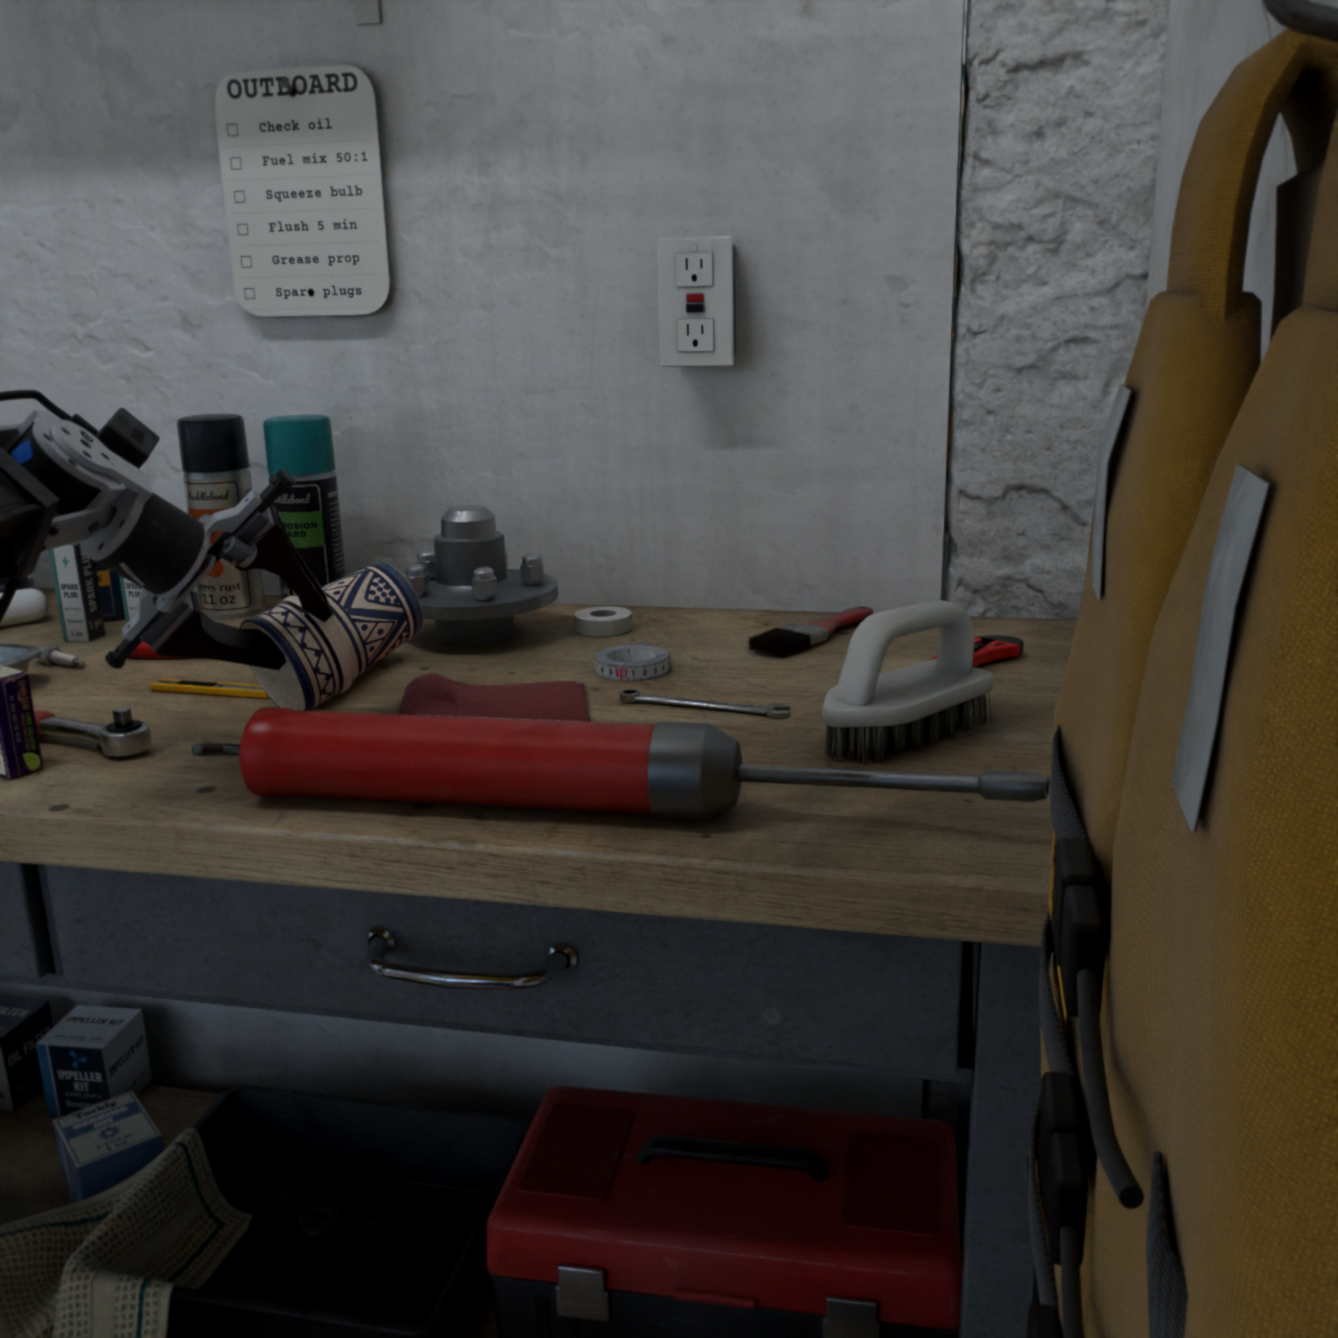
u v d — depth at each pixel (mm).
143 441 867
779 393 1260
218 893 904
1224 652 282
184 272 1357
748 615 1298
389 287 1314
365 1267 1298
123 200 1350
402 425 1353
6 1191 1427
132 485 805
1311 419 257
